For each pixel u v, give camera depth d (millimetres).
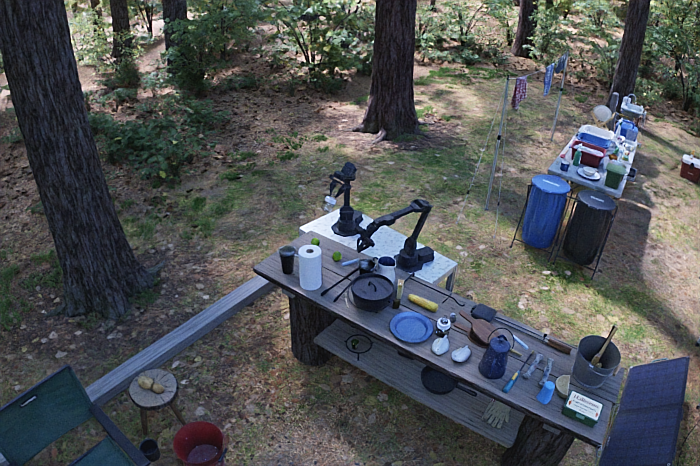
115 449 2113
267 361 3224
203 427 2516
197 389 2989
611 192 3929
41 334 3306
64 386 2002
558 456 2189
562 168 4225
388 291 2501
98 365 3098
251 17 8168
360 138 6689
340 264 2892
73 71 2695
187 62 8643
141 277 3763
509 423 2409
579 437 1842
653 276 4035
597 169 4314
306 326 3002
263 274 2811
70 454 2456
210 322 3429
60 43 2520
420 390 2629
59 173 2866
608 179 3953
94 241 3253
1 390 2789
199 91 8387
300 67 8612
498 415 2433
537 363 2165
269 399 2950
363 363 2806
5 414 1757
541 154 6436
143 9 13648
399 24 5917
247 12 7938
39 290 3755
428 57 11004
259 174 5678
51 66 2504
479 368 2173
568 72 11405
